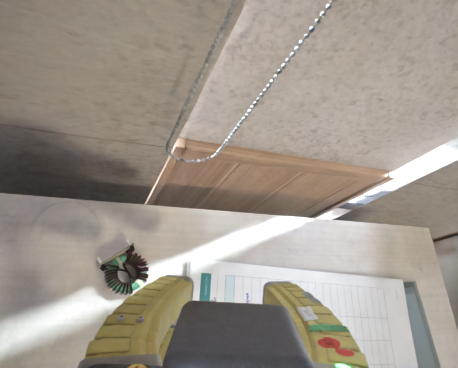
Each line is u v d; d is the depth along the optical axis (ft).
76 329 1.049
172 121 1.127
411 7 0.866
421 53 1.017
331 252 1.524
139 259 1.147
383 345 1.411
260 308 0.332
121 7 0.722
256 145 1.473
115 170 1.419
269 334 0.277
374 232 1.668
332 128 1.378
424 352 1.486
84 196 1.652
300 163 1.579
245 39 0.933
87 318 1.072
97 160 1.327
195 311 0.314
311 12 0.864
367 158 1.645
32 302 1.034
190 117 1.257
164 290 0.618
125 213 1.246
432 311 1.610
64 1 0.701
